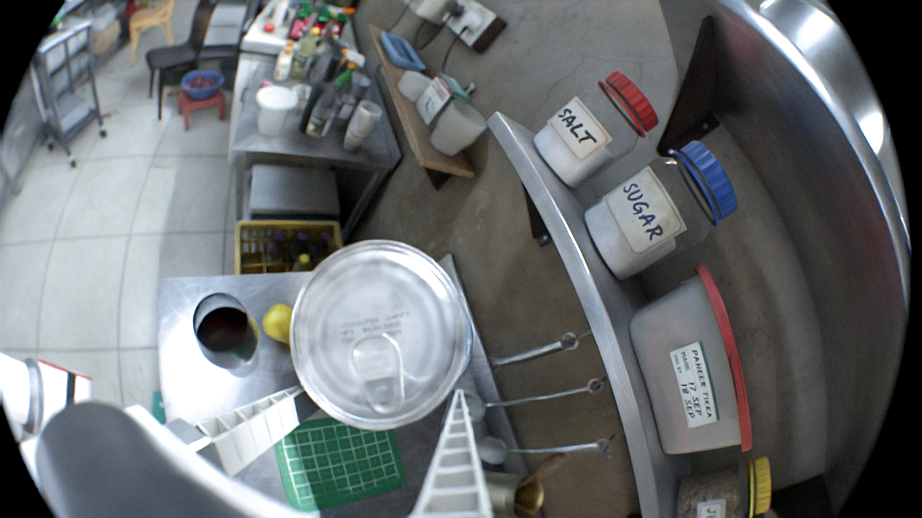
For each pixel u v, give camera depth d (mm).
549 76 462
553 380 502
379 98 1018
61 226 402
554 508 466
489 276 630
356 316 120
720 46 115
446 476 65
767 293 204
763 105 110
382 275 124
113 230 675
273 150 652
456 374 104
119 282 652
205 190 1128
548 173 292
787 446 123
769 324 198
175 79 1064
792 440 118
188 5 1346
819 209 86
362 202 1057
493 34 541
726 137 232
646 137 340
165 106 1033
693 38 148
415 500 423
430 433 524
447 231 737
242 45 678
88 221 555
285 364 423
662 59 280
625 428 194
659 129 319
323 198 1139
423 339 113
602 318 221
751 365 215
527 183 278
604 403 413
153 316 742
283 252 948
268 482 298
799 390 134
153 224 860
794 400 138
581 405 450
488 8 554
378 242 126
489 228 624
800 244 144
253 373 378
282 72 744
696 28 128
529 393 546
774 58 57
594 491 398
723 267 263
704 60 144
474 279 667
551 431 497
